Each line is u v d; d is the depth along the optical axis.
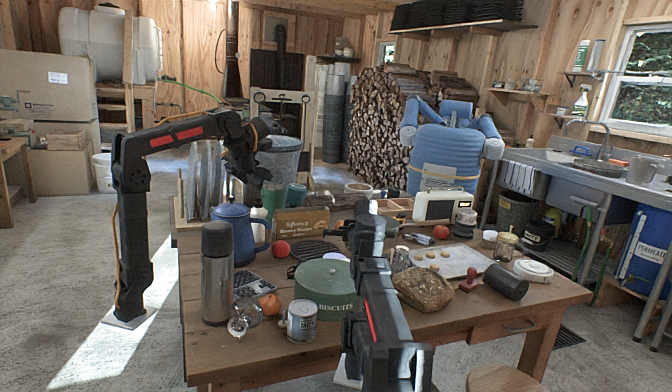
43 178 3.549
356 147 5.248
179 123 0.890
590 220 2.417
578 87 3.225
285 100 2.919
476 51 4.264
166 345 1.889
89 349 1.821
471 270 1.197
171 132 0.864
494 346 2.099
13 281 2.289
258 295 1.074
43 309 2.069
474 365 1.944
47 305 2.103
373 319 0.609
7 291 2.193
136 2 5.953
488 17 3.558
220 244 0.881
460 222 1.603
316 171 5.379
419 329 1.013
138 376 1.693
